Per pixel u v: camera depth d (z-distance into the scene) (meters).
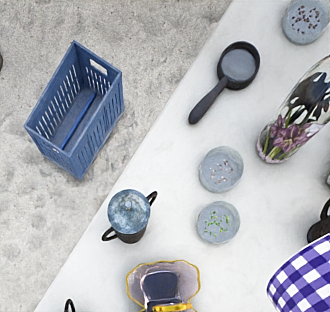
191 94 0.378
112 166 1.108
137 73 1.073
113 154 1.104
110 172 1.110
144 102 1.080
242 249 0.390
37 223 1.147
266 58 0.368
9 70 1.105
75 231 1.139
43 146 1.009
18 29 1.090
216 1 1.033
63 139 1.095
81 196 1.126
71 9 1.070
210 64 0.373
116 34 1.067
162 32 1.055
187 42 1.052
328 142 0.371
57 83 0.937
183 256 0.397
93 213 1.128
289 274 0.122
